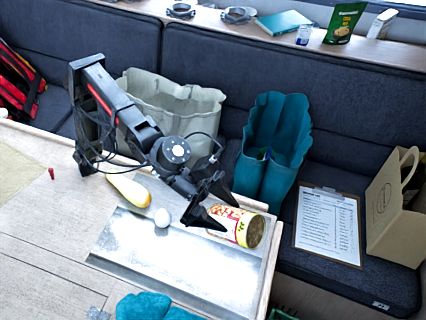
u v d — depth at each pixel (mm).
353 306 1429
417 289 1343
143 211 1177
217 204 890
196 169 789
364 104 1503
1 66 1863
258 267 1067
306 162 1699
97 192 1223
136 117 878
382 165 1636
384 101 1472
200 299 1001
